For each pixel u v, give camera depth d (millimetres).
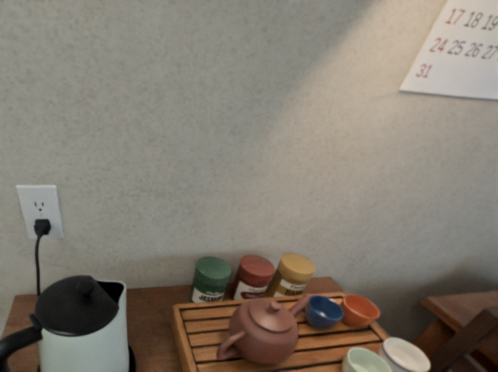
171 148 493
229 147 510
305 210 635
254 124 492
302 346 514
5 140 439
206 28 395
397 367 453
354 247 745
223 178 548
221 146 507
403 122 540
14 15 353
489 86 520
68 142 457
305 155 548
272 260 720
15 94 404
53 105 421
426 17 435
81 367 360
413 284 911
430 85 499
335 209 649
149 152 491
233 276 732
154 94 435
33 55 381
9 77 391
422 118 542
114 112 441
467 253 855
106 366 383
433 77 491
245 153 523
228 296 675
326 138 533
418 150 587
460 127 570
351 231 704
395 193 651
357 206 655
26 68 388
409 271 860
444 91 511
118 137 466
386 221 704
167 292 667
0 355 319
